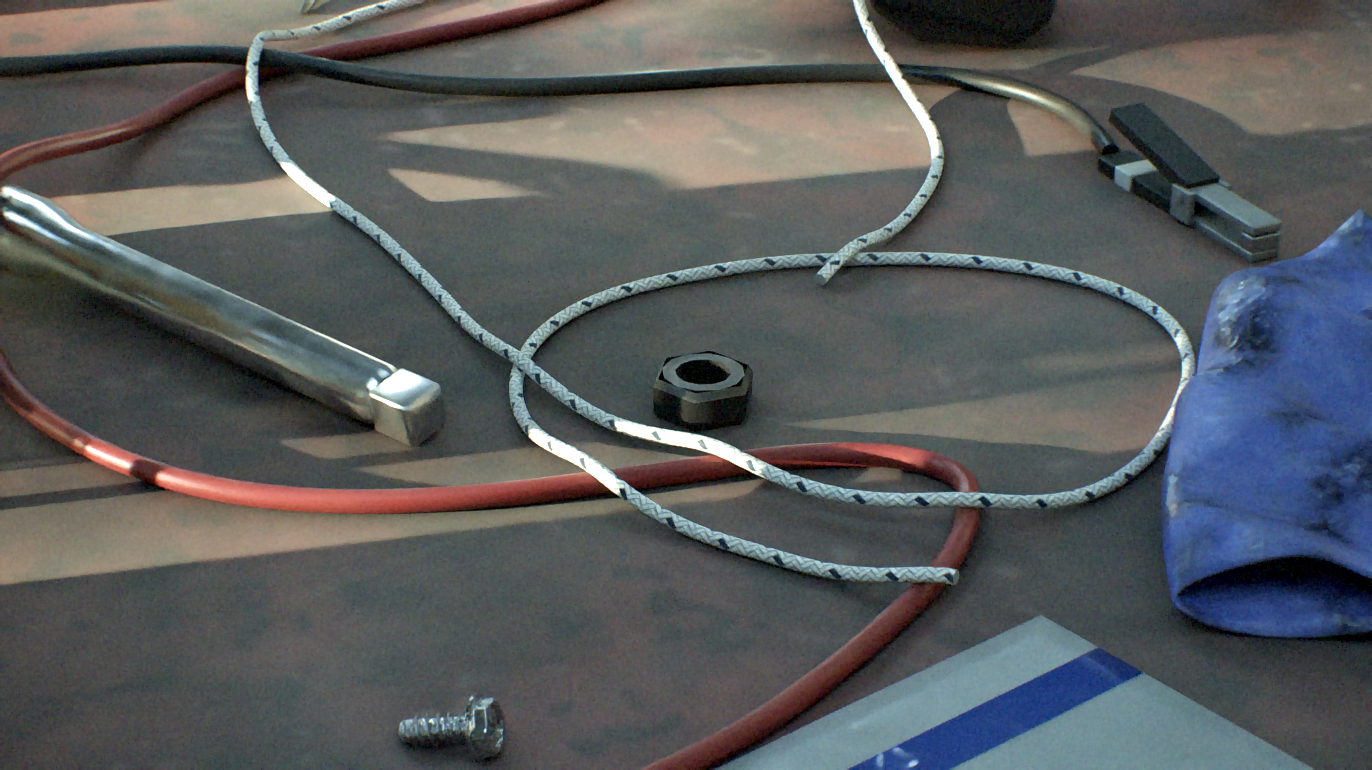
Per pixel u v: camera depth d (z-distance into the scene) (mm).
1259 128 712
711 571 537
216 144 699
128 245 652
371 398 574
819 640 517
